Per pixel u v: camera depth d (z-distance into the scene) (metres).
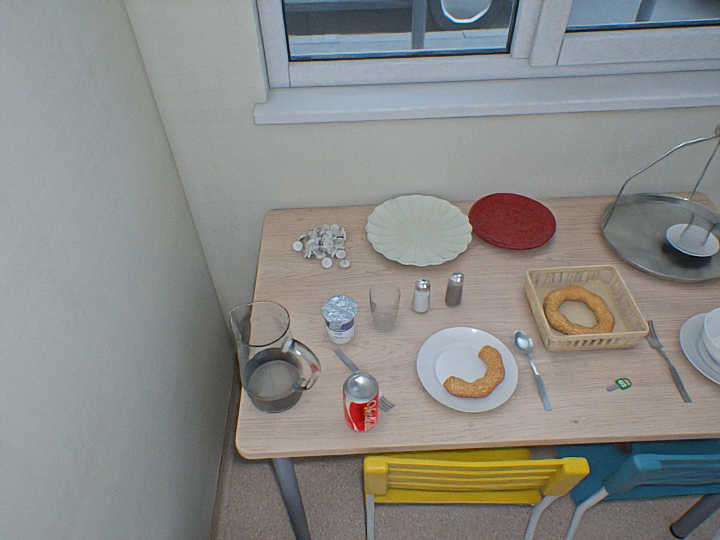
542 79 1.298
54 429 0.767
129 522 1.002
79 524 0.826
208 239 1.540
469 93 1.258
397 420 1.019
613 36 1.221
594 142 1.362
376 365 1.105
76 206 0.854
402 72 1.276
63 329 0.800
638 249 1.325
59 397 0.783
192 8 1.093
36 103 0.758
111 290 0.963
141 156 1.131
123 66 1.061
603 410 1.027
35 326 0.731
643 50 1.242
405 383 1.075
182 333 1.348
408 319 1.188
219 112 1.258
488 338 1.128
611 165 1.415
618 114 1.308
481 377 1.076
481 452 1.276
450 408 1.034
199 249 1.530
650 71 1.303
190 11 1.097
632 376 1.078
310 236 1.376
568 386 1.064
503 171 1.414
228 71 1.189
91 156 0.911
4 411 0.662
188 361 1.387
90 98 0.918
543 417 1.019
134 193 1.085
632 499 1.637
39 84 0.768
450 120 1.299
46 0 0.798
